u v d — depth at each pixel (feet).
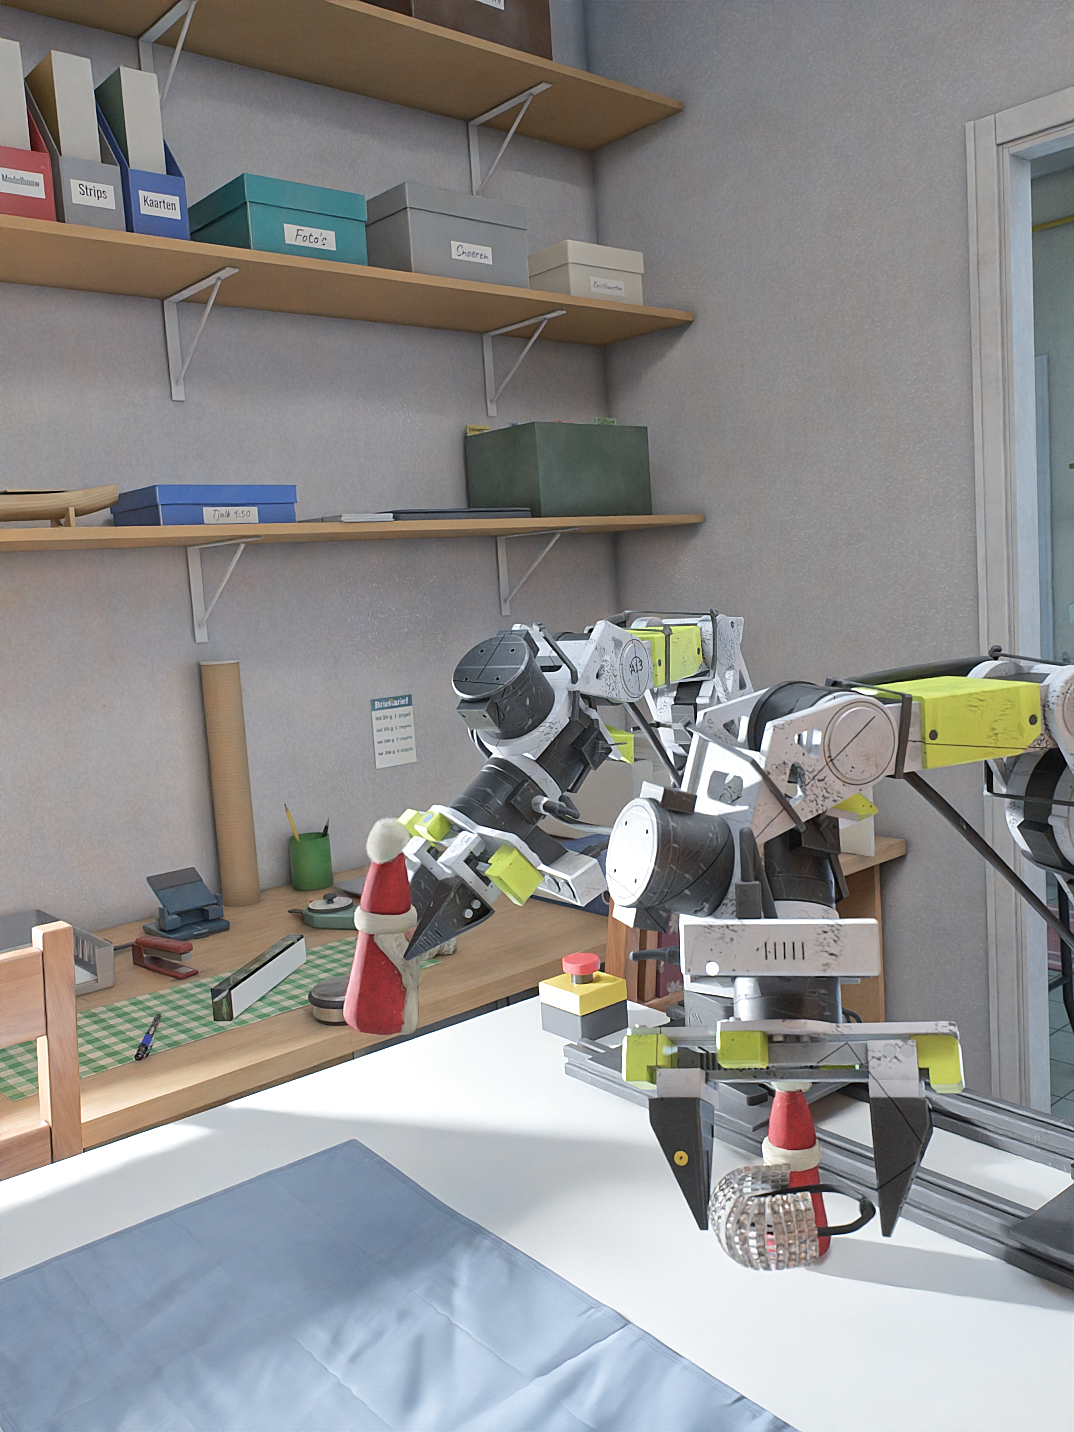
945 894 7.920
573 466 8.348
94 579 7.040
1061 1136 3.081
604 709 9.820
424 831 2.700
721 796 2.131
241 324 7.593
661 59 8.873
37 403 6.793
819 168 7.984
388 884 2.561
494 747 2.656
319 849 7.727
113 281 6.774
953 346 7.425
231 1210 3.170
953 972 7.944
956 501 7.532
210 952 6.517
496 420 8.971
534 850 2.753
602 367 9.666
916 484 7.725
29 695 6.822
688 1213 3.011
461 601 8.817
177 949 6.070
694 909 2.002
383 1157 3.416
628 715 9.946
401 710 8.496
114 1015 5.595
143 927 6.973
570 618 9.536
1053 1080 9.893
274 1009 5.532
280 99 7.714
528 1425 2.288
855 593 8.165
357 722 8.266
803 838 2.026
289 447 7.847
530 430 8.151
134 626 7.209
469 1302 2.694
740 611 8.930
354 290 7.333
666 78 8.859
